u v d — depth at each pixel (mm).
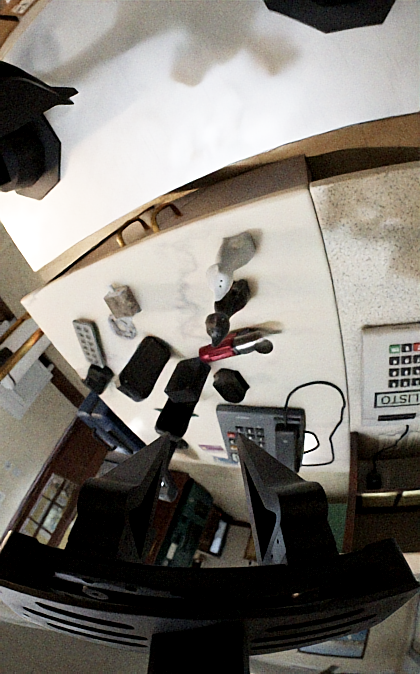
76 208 524
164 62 295
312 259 347
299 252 347
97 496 88
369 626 58
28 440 2341
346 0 153
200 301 457
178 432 550
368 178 254
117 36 270
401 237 281
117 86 335
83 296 543
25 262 1692
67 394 2853
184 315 489
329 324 404
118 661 1569
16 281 1874
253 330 462
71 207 526
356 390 476
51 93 124
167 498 753
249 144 357
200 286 437
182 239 390
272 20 216
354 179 262
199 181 1031
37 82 121
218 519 4279
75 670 1087
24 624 1468
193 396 495
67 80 335
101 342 631
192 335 516
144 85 327
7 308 2196
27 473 2239
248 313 442
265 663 2356
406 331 338
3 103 100
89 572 64
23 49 288
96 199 497
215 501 4152
